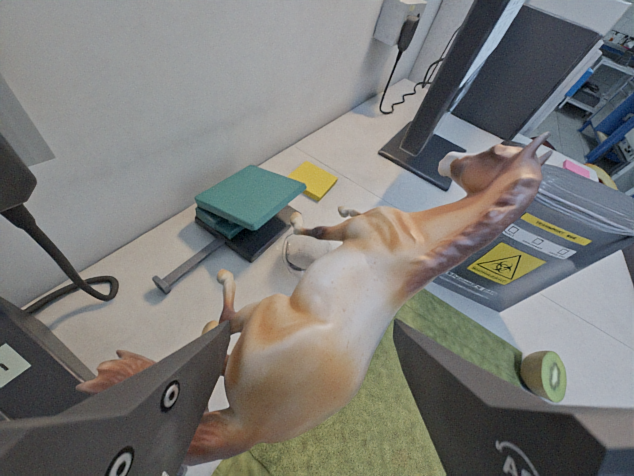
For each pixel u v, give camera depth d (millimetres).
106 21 203
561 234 268
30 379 187
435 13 910
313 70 476
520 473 56
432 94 356
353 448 253
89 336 263
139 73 242
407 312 362
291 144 559
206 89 311
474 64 351
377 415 275
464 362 84
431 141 699
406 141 413
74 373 199
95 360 252
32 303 269
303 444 246
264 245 364
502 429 61
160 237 350
